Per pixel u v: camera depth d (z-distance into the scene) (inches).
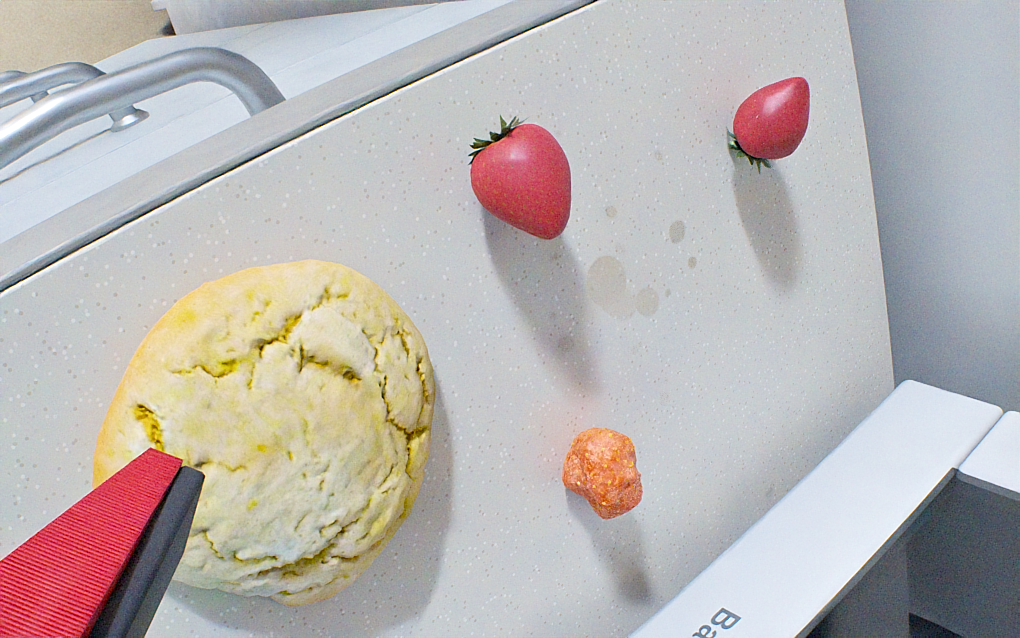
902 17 13.07
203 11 34.27
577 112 10.20
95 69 17.35
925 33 12.90
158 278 7.89
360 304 8.63
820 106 12.71
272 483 8.18
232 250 8.25
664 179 11.20
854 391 14.75
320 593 9.03
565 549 11.56
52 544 2.16
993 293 14.17
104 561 2.20
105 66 32.22
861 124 13.39
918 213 14.64
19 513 7.54
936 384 16.05
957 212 14.01
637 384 11.67
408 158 9.10
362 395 8.66
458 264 9.72
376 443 8.82
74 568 2.12
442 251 9.57
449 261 9.65
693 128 11.31
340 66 16.12
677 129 11.15
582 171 10.42
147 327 7.93
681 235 11.57
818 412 14.23
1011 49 11.93
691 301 11.93
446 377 9.93
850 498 12.58
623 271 11.11
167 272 7.93
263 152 8.25
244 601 9.05
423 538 10.21
